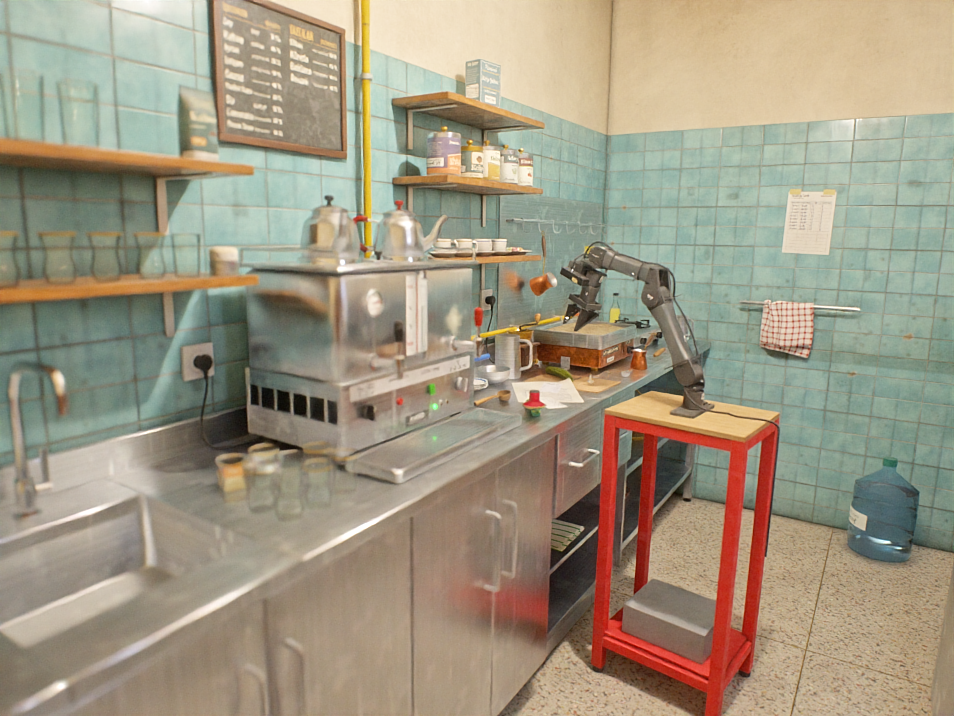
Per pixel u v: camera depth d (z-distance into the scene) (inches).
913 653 89.00
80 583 49.22
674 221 137.76
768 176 126.61
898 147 114.32
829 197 121.35
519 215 113.45
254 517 48.65
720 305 135.07
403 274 63.11
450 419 71.55
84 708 31.32
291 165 70.48
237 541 46.47
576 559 103.48
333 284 56.25
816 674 84.78
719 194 132.06
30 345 50.52
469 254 87.51
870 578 109.29
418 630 55.43
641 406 80.91
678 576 109.94
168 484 54.74
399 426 65.13
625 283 145.57
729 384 136.32
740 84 126.98
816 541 122.94
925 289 115.17
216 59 60.67
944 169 111.12
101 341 55.27
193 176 54.89
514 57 106.91
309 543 44.68
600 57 135.75
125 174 55.39
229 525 47.23
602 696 80.70
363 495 53.11
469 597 62.21
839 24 116.48
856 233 119.83
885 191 116.38
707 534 125.76
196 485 54.64
